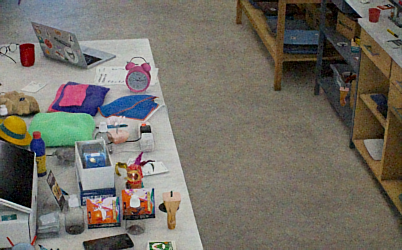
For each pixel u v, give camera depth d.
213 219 4.465
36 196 2.830
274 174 4.930
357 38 5.369
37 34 4.031
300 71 6.426
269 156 5.137
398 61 4.208
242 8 7.230
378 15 4.710
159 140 3.310
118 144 3.271
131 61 4.083
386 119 4.533
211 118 5.619
